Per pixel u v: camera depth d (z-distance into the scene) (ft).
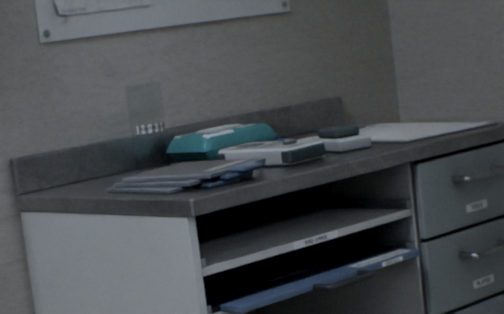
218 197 6.281
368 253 7.291
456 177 7.443
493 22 8.658
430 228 7.354
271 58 8.552
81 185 7.311
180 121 8.070
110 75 7.697
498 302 7.815
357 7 9.073
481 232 7.669
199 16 8.105
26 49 7.298
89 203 6.758
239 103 8.386
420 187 7.283
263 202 8.122
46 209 7.054
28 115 7.333
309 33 8.773
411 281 7.455
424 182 7.299
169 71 7.991
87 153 7.521
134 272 6.624
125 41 7.756
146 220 6.465
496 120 8.815
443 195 7.416
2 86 7.208
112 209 6.626
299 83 8.733
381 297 7.649
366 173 7.531
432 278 7.388
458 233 7.526
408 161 7.191
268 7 8.489
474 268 7.641
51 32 7.384
